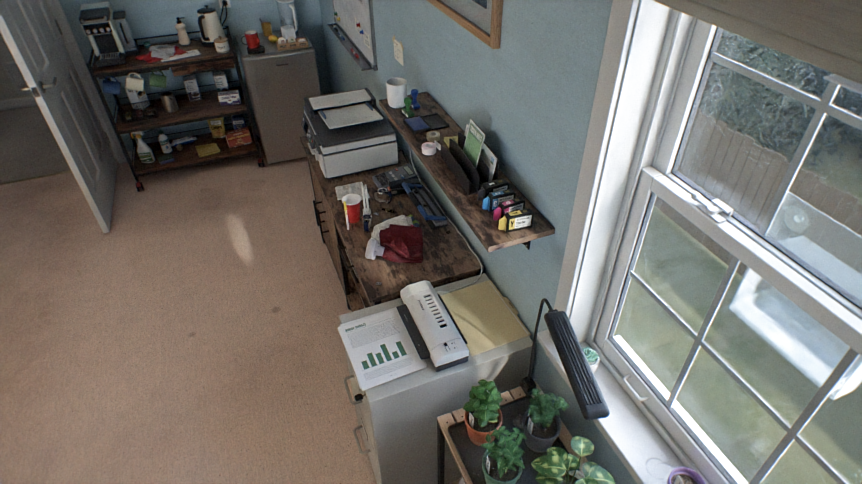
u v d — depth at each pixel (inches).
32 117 183.52
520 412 67.19
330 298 116.52
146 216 139.62
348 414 94.44
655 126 47.33
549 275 63.98
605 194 51.22
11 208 142.39
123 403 96.18
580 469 61.57
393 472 76.13
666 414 55.21
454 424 65.36
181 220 138.28
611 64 43.68
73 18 135.17
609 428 56.90
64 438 90.89
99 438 90.89
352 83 140.60
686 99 44.57
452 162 67.63
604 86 45.17
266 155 154.85
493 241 57.91
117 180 152.92
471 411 60.12
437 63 81.04
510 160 66.20
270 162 156.48
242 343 106.84
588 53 47.08
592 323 63.70
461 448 63.45
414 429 71.55
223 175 154.95
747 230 42.44
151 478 85.51
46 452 88.94
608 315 60.79
